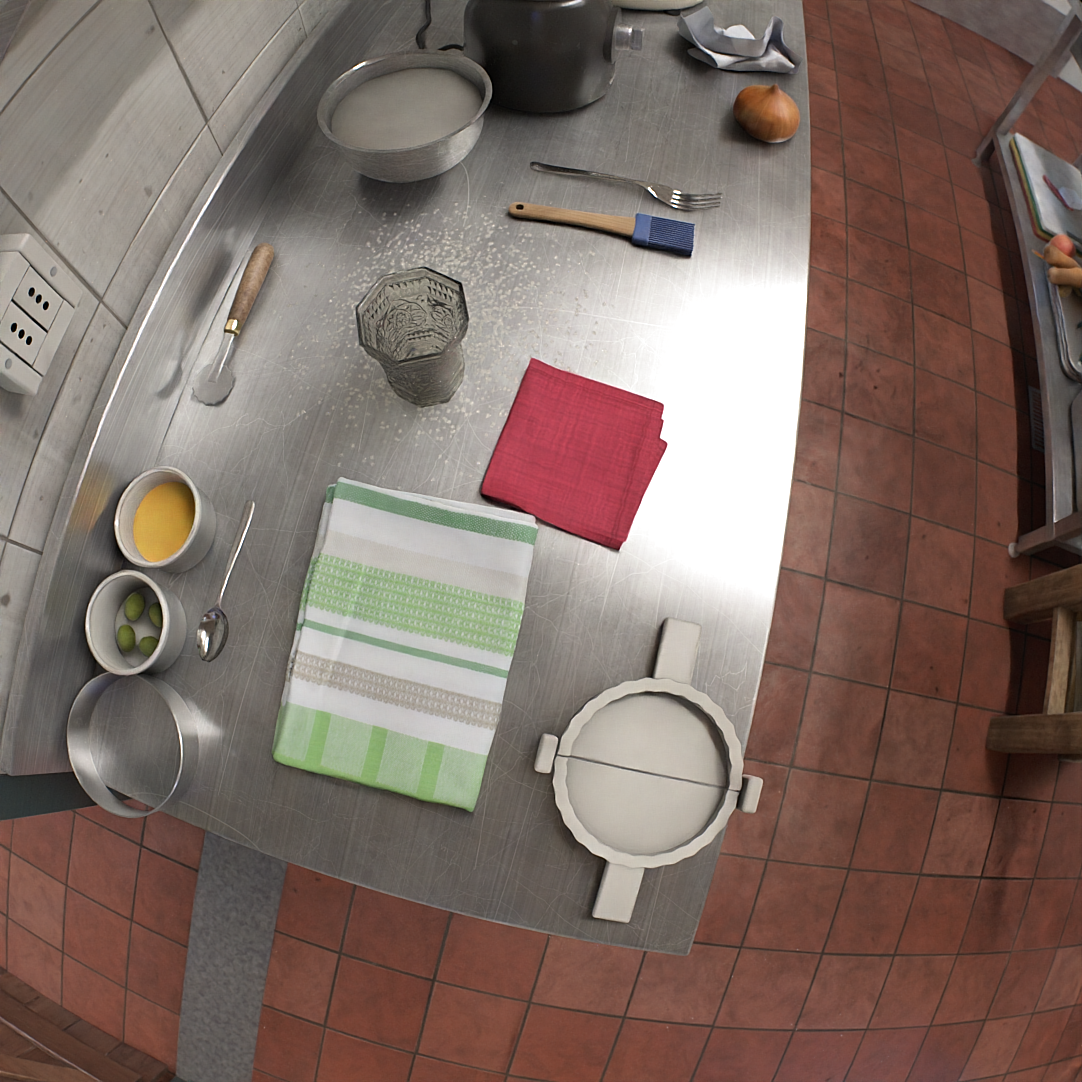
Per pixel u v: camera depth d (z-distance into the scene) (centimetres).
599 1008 125.4
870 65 184.3
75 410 46.8
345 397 58.2
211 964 125.9
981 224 168.3
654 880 50.1
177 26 38.8
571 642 54.0
